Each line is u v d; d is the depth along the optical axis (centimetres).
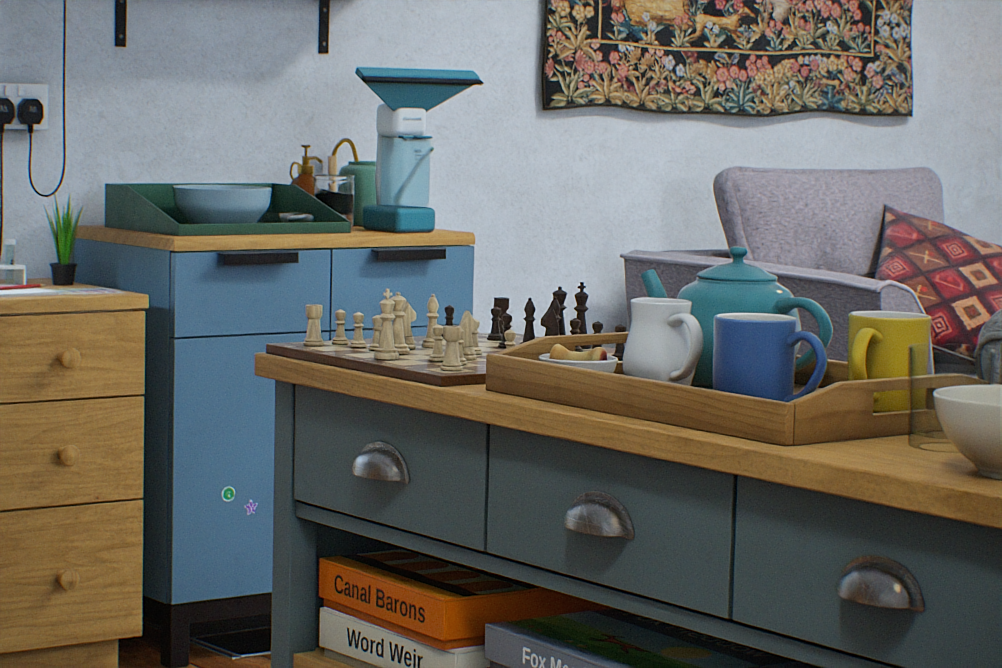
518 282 539.0
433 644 268.6
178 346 439.9
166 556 444.7
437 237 472.8
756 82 572.7
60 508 427.2
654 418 234.3
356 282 462.2
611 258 554.7
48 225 468.0
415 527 266.3
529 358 258.2
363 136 510.4
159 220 447.8
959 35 618.0
